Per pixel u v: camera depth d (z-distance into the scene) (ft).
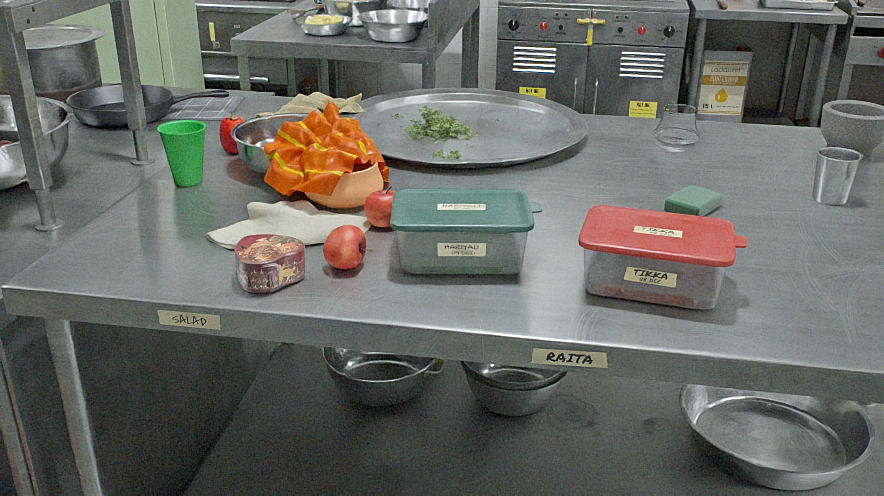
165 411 5.963
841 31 11.739
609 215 4.025
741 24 13.865
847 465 5.808
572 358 3.550
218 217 4.647
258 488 5.947
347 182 4.666
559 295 3.882
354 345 3.711
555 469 6.160
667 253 3.644
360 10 10.156
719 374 3.467
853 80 13.937
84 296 3.849
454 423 6.636
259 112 6.449
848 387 3.393
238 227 4.471
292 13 10.546
